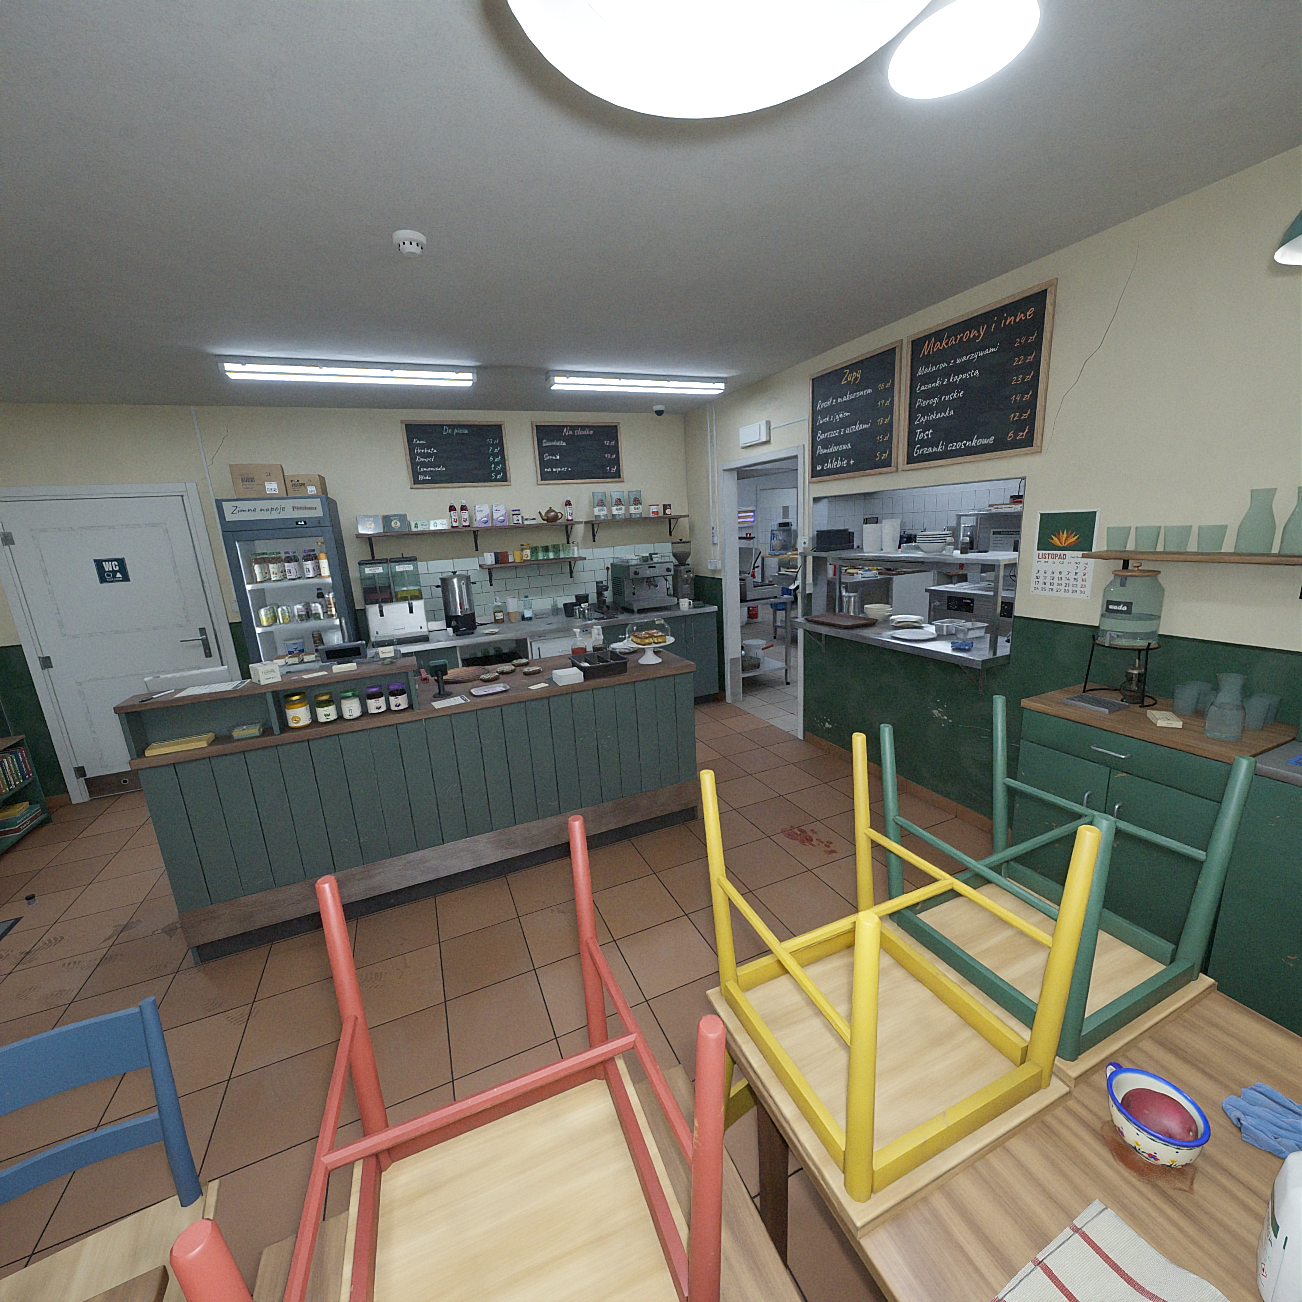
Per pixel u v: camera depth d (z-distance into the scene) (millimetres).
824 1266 1257
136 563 3759
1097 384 2148
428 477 4361
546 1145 824
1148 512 2059
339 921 760
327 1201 1441
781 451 3907
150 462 3700
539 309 2467
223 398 3604
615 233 1862
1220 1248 682
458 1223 737
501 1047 1840
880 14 372
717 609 4901
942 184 1696
